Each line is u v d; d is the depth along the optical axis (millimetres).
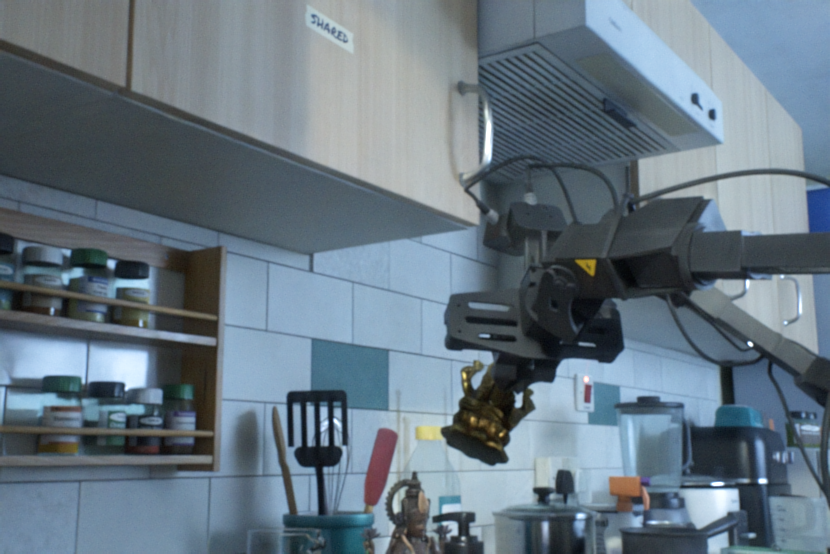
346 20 1102
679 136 1710
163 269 1239
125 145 969
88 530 1109
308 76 1034
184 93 881
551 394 2126
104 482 1133
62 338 1105
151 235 1228
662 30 2038
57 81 806
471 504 1801
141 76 841
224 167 1041
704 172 2188
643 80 1457
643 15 1948
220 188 1122
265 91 974
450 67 1288
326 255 1518
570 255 697
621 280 689
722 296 984
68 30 783
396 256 1680
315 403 1231
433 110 1241
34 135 940
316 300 1487
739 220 2388
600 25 1309
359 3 1127
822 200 3116
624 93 1502
